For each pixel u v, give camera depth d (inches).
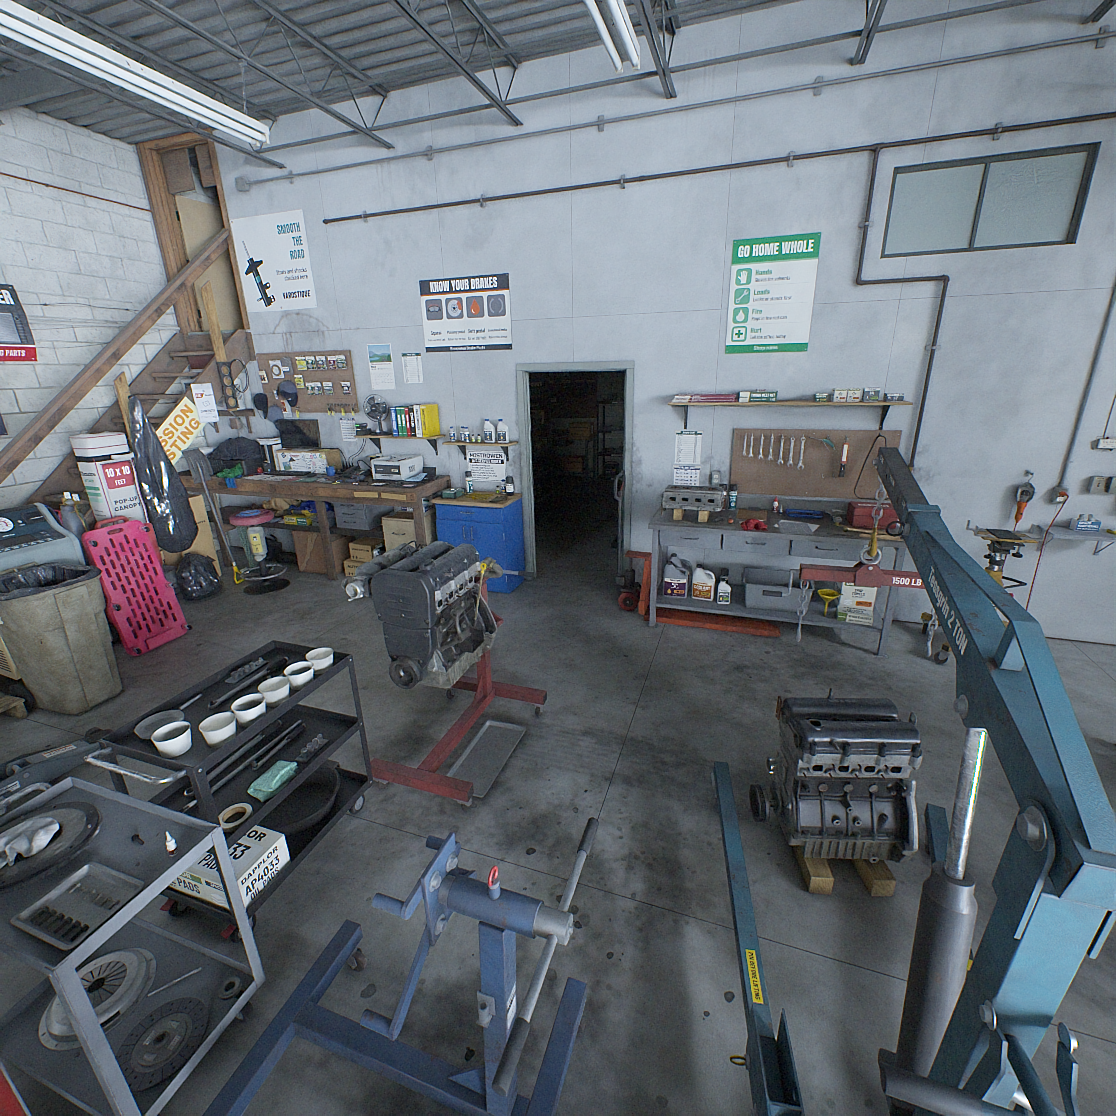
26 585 136.85
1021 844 30.11
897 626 171.72
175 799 83.24
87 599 132.97
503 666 153.80
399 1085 64.00
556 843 96.11
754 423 170.45
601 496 353.61
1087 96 124.93
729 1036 67.94
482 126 169.52
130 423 181.43
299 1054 67.13
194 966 72.44
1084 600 156.12
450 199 179.77
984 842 94.36
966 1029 35.10
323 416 224.38
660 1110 61.33
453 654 101.22
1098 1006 70.19
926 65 131.13
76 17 134.64
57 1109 62.58
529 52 155.55
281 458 226.96
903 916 82.12
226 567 238.40
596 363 180.19
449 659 99.89
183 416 200.49
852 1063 65.06
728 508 177.49
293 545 253.14
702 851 93.87
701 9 134.49
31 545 142.70
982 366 146.97
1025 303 139.95
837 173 144.29
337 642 169.70
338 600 201.06
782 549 153.85
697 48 145.78
